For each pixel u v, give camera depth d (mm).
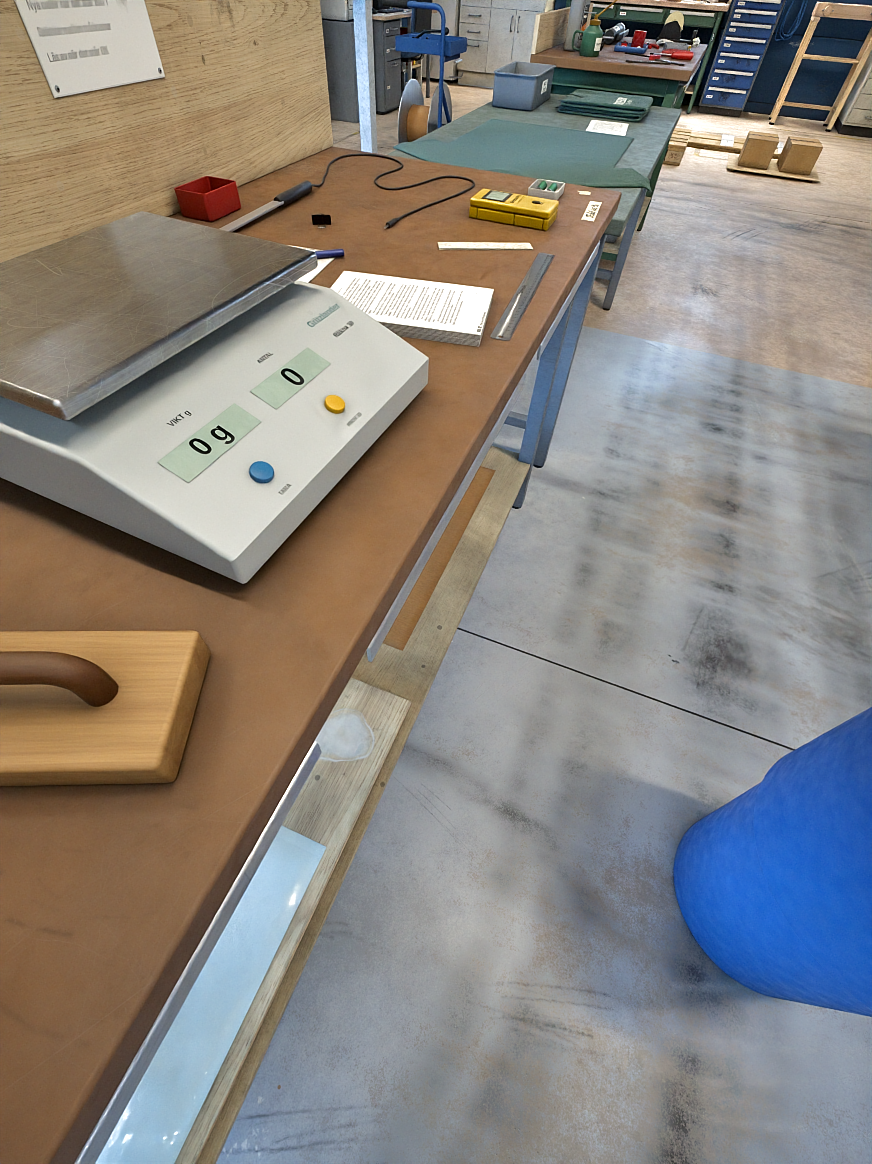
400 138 3256
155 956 240
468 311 646
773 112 6199
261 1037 723
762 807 744
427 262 778
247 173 985
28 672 256
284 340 453
